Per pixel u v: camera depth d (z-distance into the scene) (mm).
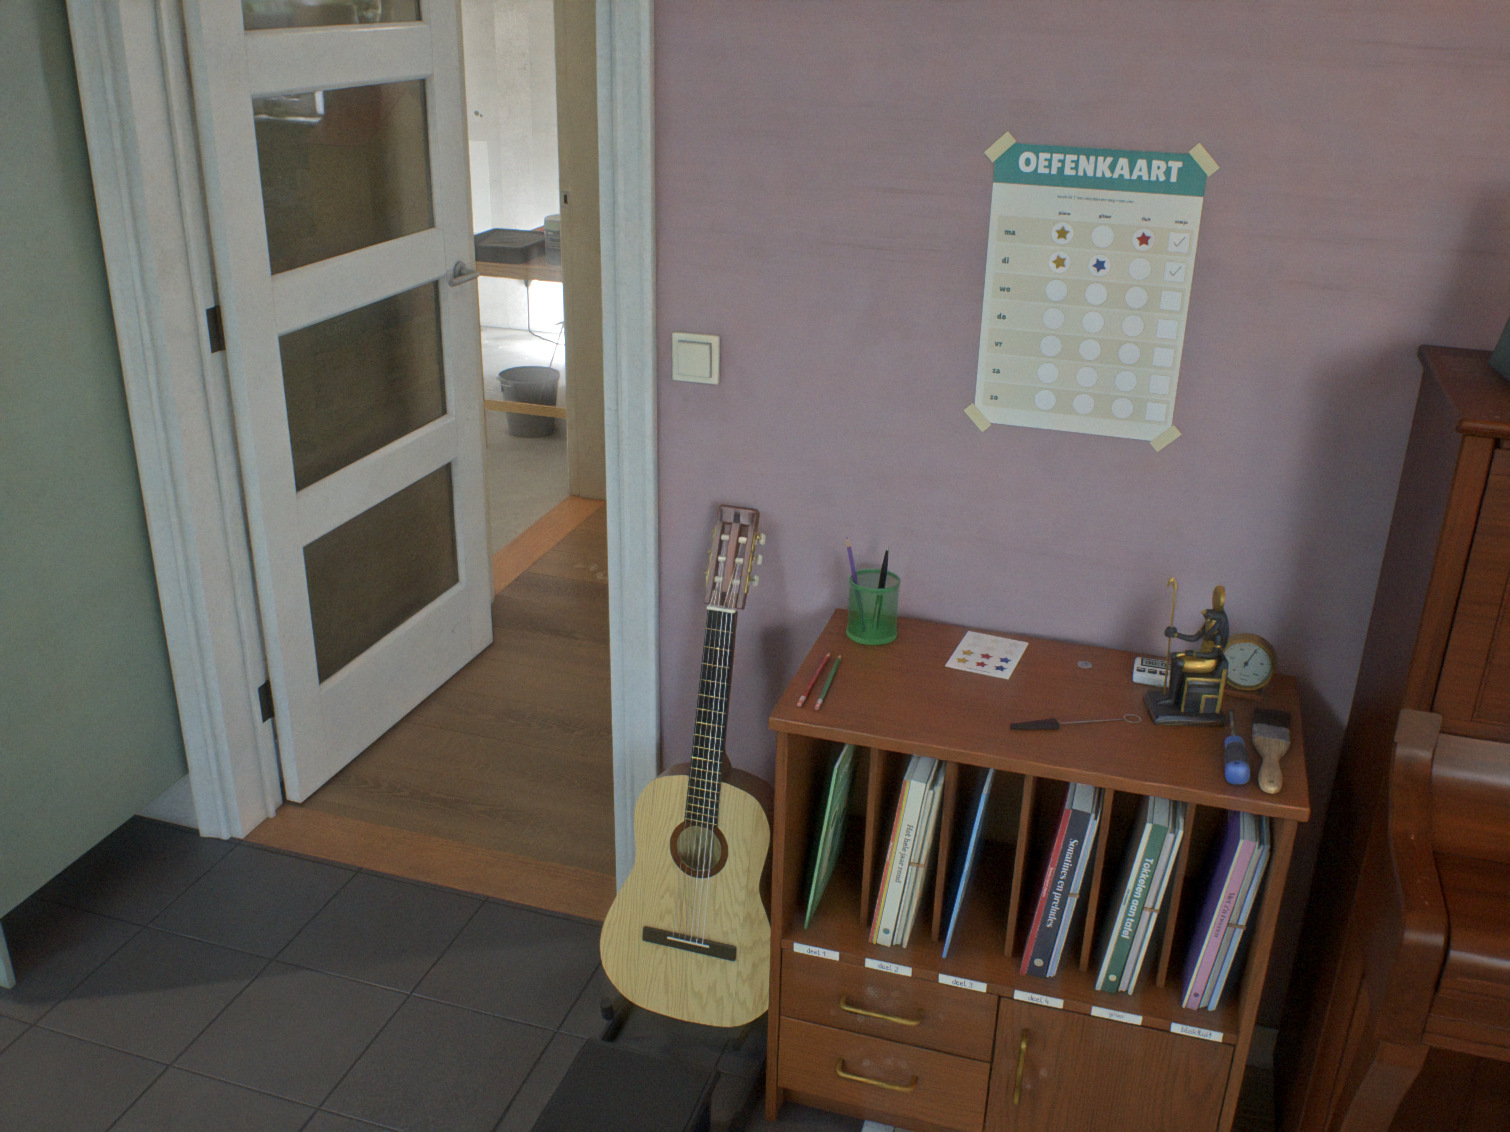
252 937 2688
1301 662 2134
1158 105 1897
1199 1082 2004
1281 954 2336
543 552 4489
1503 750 1691
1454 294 1873
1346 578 2064
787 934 2145
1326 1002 1922
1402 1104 1931
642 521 2371
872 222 2077
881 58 1983
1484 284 1857
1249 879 1910
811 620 2364
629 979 2401
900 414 2178
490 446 5460
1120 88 1903
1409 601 1753
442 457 3469
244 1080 2340
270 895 2811
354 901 2801
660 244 2190
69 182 2408
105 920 2721
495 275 4997
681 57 2068
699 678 2477
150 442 2633
